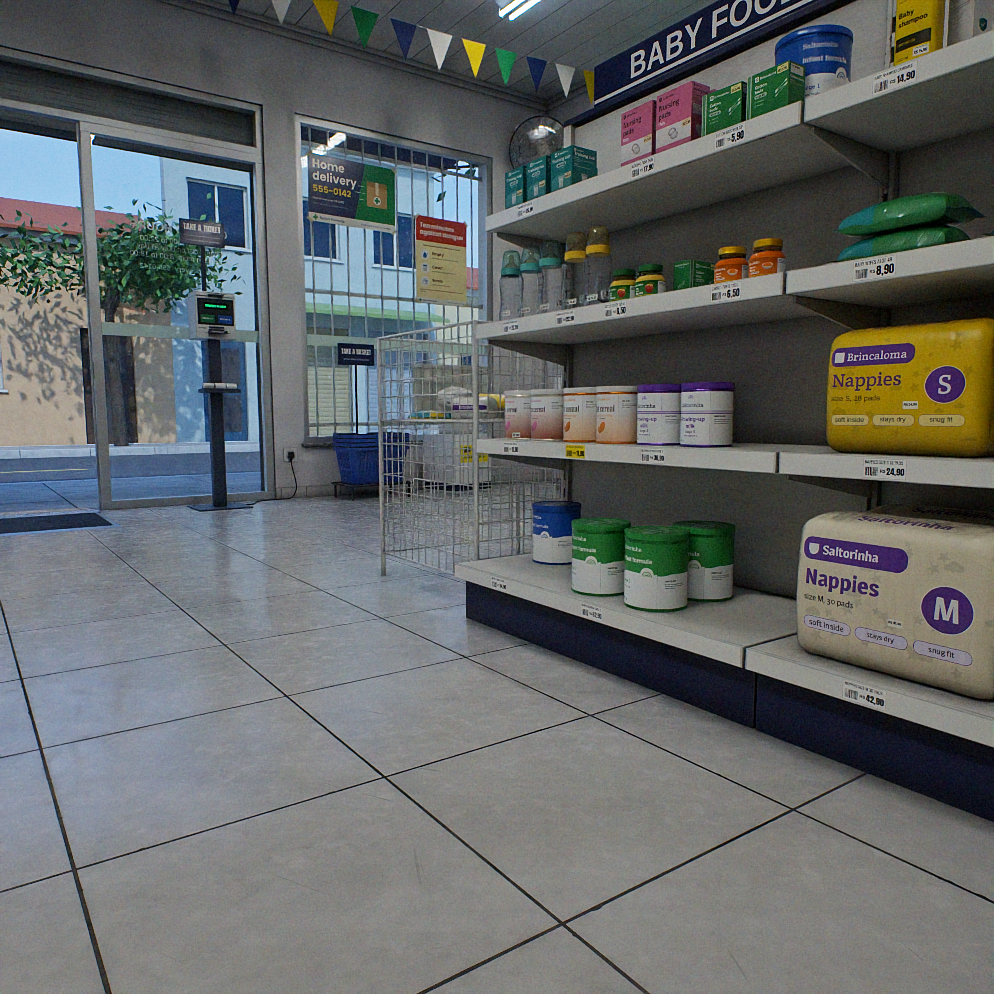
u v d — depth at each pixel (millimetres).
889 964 748
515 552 3003
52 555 2959
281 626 1957
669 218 1815
